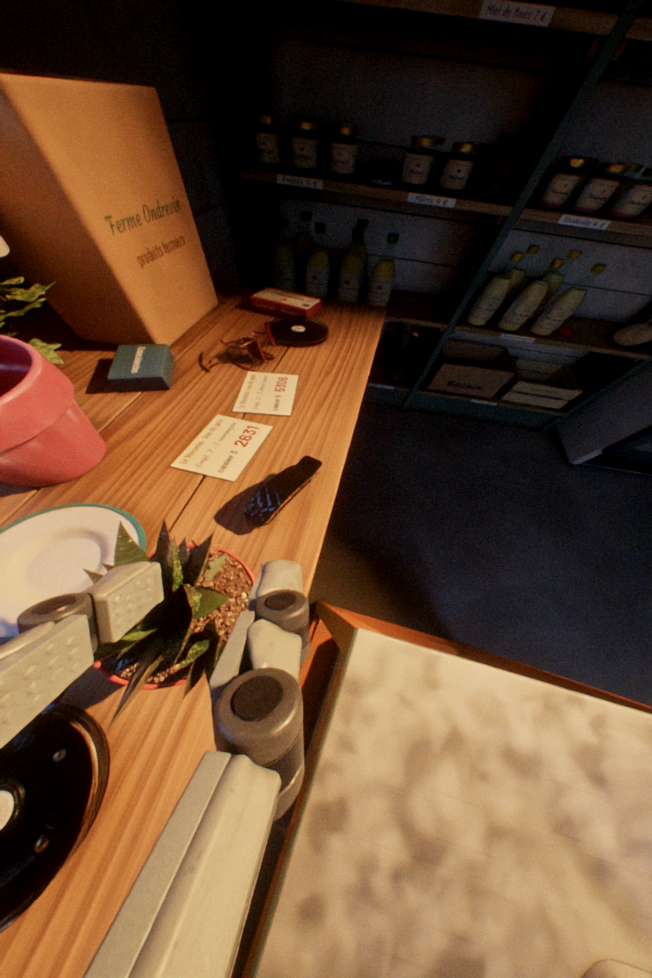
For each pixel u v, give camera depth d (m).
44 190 0.249
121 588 0.077
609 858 0.204
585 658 0.941
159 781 0.163
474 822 0.209
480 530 1.202
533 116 0.793
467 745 0.234
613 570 1.141
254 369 0.409
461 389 1.454
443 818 0.209
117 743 0.171
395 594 1.015
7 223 0.280
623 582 1.114
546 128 0.701
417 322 1.123
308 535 0.261
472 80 0.756
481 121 0.815
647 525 1.289
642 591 1.098
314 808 0.207
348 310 0.549
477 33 0.628
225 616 0.148
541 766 0.230
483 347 1.452
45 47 0.394
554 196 0.760
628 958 0.180
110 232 0.292
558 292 1.191
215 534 0.255
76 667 0.063
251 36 0.689
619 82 0.732
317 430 0.344
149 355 0.365
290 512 0.274
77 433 0.245
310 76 0.791
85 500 0.264
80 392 0.351
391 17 0.595
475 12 0.531
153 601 0.089
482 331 1.114
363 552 1.100
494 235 0.863
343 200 1.028
